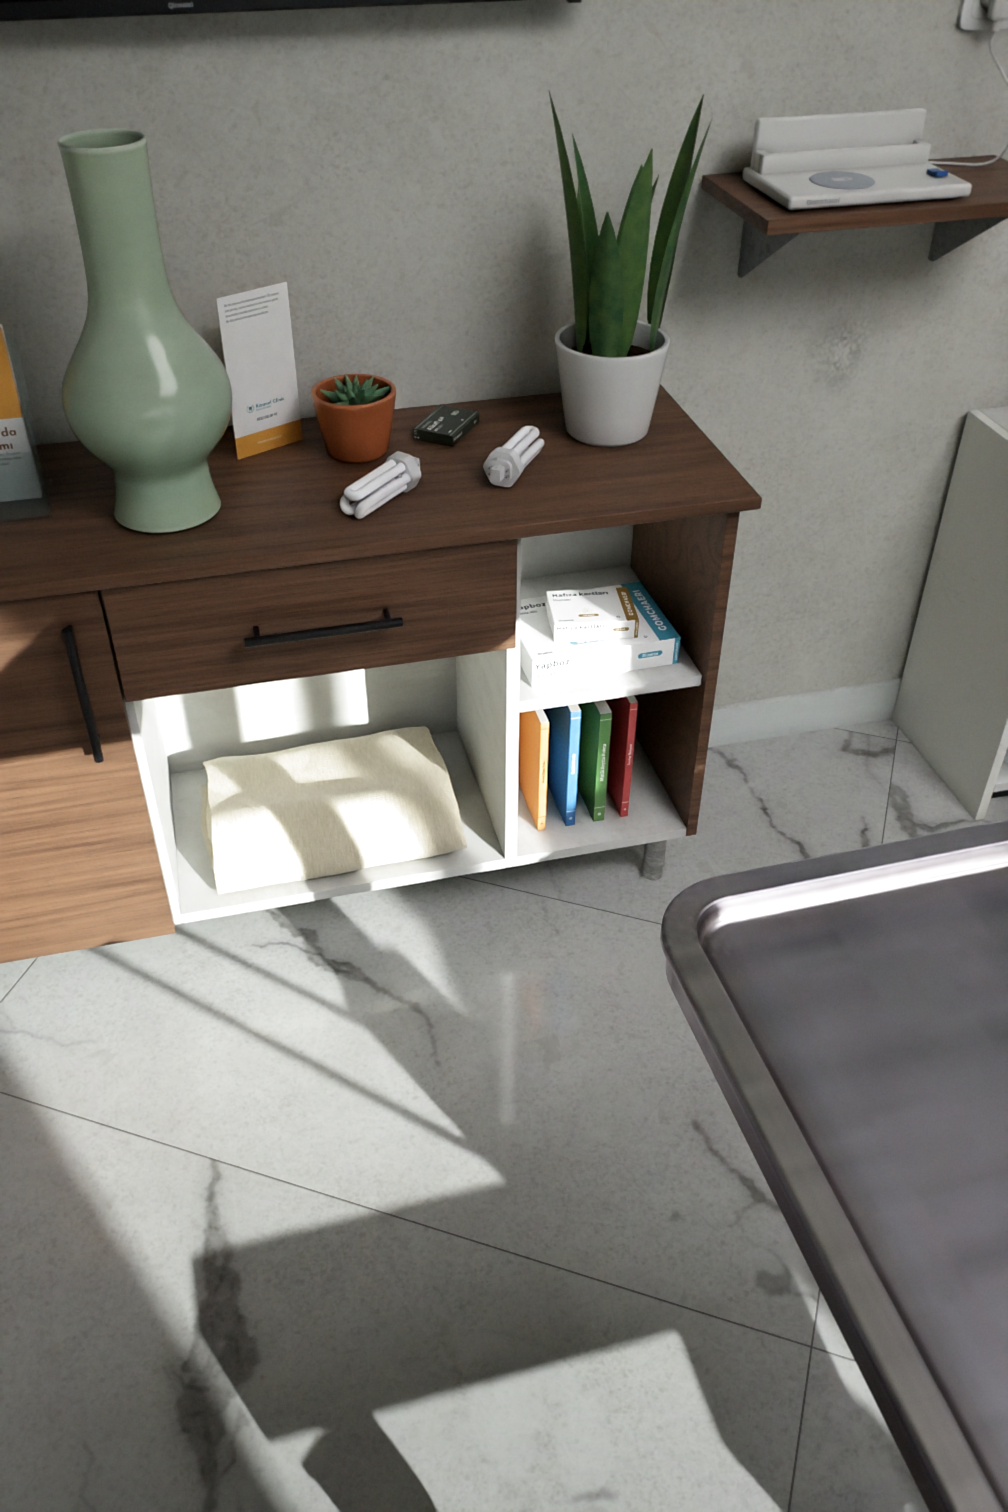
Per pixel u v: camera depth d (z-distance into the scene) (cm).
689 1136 168.1
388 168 159.9
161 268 135.6
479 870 190.2
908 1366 50.3
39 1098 173.0
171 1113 171.0
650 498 156.6
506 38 154.1
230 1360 144.8
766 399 193.3
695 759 187.0
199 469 148.4
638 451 167.1
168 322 137.4
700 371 187.7
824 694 232.4
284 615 152.8
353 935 196.6
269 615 152.3
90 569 143.2
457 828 188.0
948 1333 52.8
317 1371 143.8
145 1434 138.4
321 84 152.3
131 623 148.5
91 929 176.1
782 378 191.7
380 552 149.0
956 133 174.9
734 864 209.0
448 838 187.8
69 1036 181.3
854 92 168.2
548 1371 143.7
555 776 197.4
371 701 207.1
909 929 70.8
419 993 187.5
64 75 145.4
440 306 172.3
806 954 69.4
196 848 192.1
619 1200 160.7
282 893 184.5
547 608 181.9
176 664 153.3
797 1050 64.2
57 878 169.1
